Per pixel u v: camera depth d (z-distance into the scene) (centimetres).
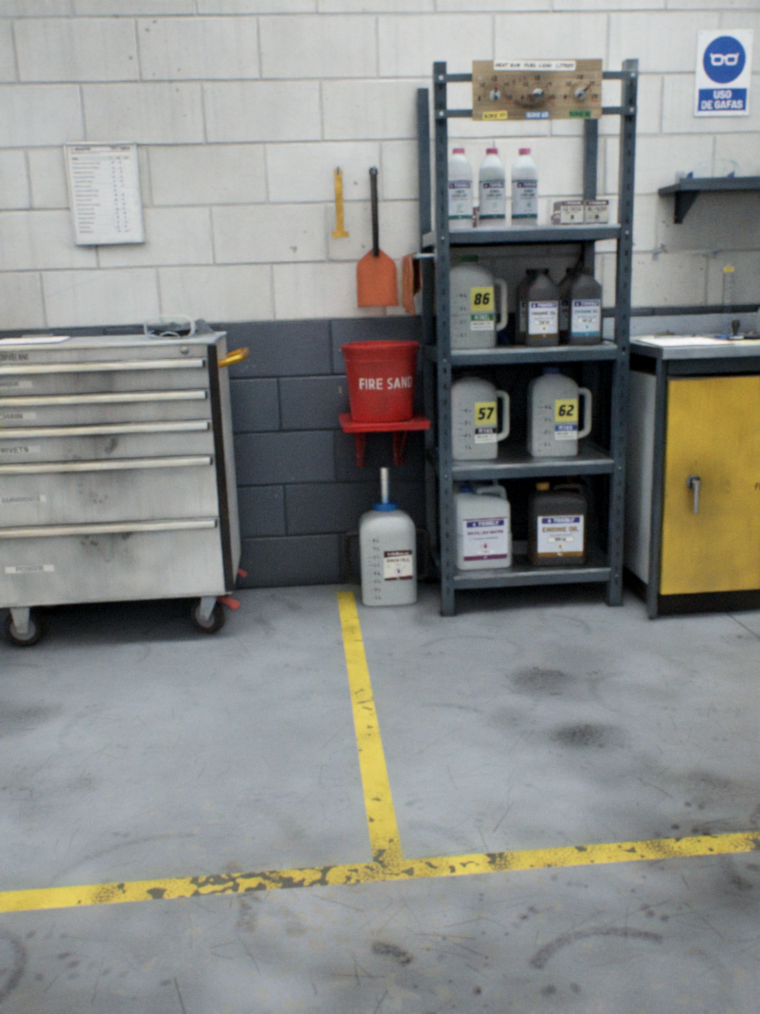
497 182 295.5
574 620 313.0
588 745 229.1
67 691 270.1
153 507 292.4
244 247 327.7
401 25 315.2
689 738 230.9
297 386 340.7
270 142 320.7
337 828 197.5
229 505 303.4
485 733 236.8
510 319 341.7
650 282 342.8
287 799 209.3
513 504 358.4
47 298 326.0
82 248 323.2
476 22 317.0
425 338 335.6
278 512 351.2
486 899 173.3
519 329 320.7
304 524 353.2
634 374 320.5
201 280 329.1
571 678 267.7
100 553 294.3
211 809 206.3
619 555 321.0
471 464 313.0
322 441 346.3
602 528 356.4
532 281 304.2
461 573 321.4
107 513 291.6
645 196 335.7
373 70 317.8
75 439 285.3
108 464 285.0
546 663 278.7
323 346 338.1
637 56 324.1
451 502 311.4
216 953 161.5
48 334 317.1
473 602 333.8
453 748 229.8
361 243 330.8
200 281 329.1
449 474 309.1
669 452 295.8
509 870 181.5
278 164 322.3
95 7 306.1
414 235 331.8
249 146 320.1
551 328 305.5
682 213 333.2
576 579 321.9
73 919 171.5
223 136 318.6
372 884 178.7
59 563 294.0
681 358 287.4
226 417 309.5
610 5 319.4
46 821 203.7
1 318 326.3
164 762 227.5
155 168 319.2
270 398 340.8
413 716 247.4
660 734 233.4
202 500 293.2
